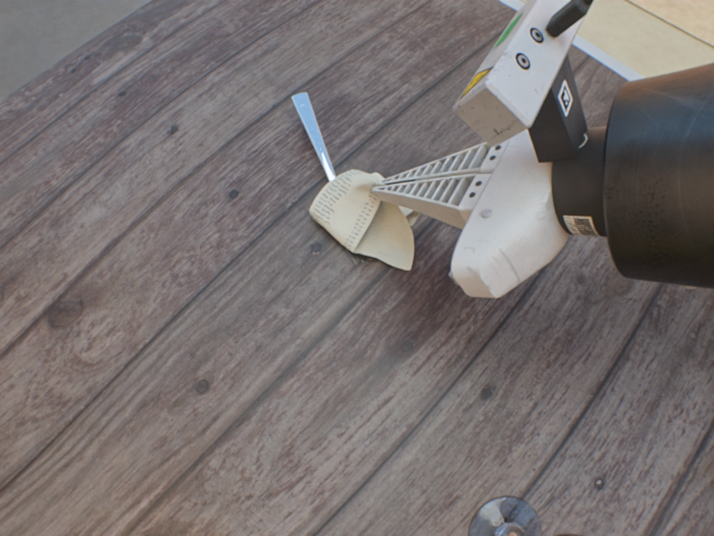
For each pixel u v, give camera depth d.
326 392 0.339
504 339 0.354
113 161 0.419
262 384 0.340
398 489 0.312
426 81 0.456
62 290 0.367
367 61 0.467
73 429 0.322
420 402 0.336
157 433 0.324
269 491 0.310
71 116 0.445
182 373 0.342
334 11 0.502
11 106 0.454
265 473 0.315
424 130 0.430
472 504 0.307
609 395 0.335
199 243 0.384
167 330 0.355
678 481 0.308
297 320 0.359
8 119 0.446
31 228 0.391
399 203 0.315
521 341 0.353
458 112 0.156
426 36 0.485
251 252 0.381
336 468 0.318
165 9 0.513
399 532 0.300
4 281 0.370
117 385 0.337
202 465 0.316
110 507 0.301
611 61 0.484
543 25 0.151
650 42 1.574
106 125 0.438
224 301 0.365
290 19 0.497
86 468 0.311
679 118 0.128
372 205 0.358
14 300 0.363
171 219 0.393
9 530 0.293
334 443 0.325
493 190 0.215
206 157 0.418
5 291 0.366
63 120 0.443
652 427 0.324
